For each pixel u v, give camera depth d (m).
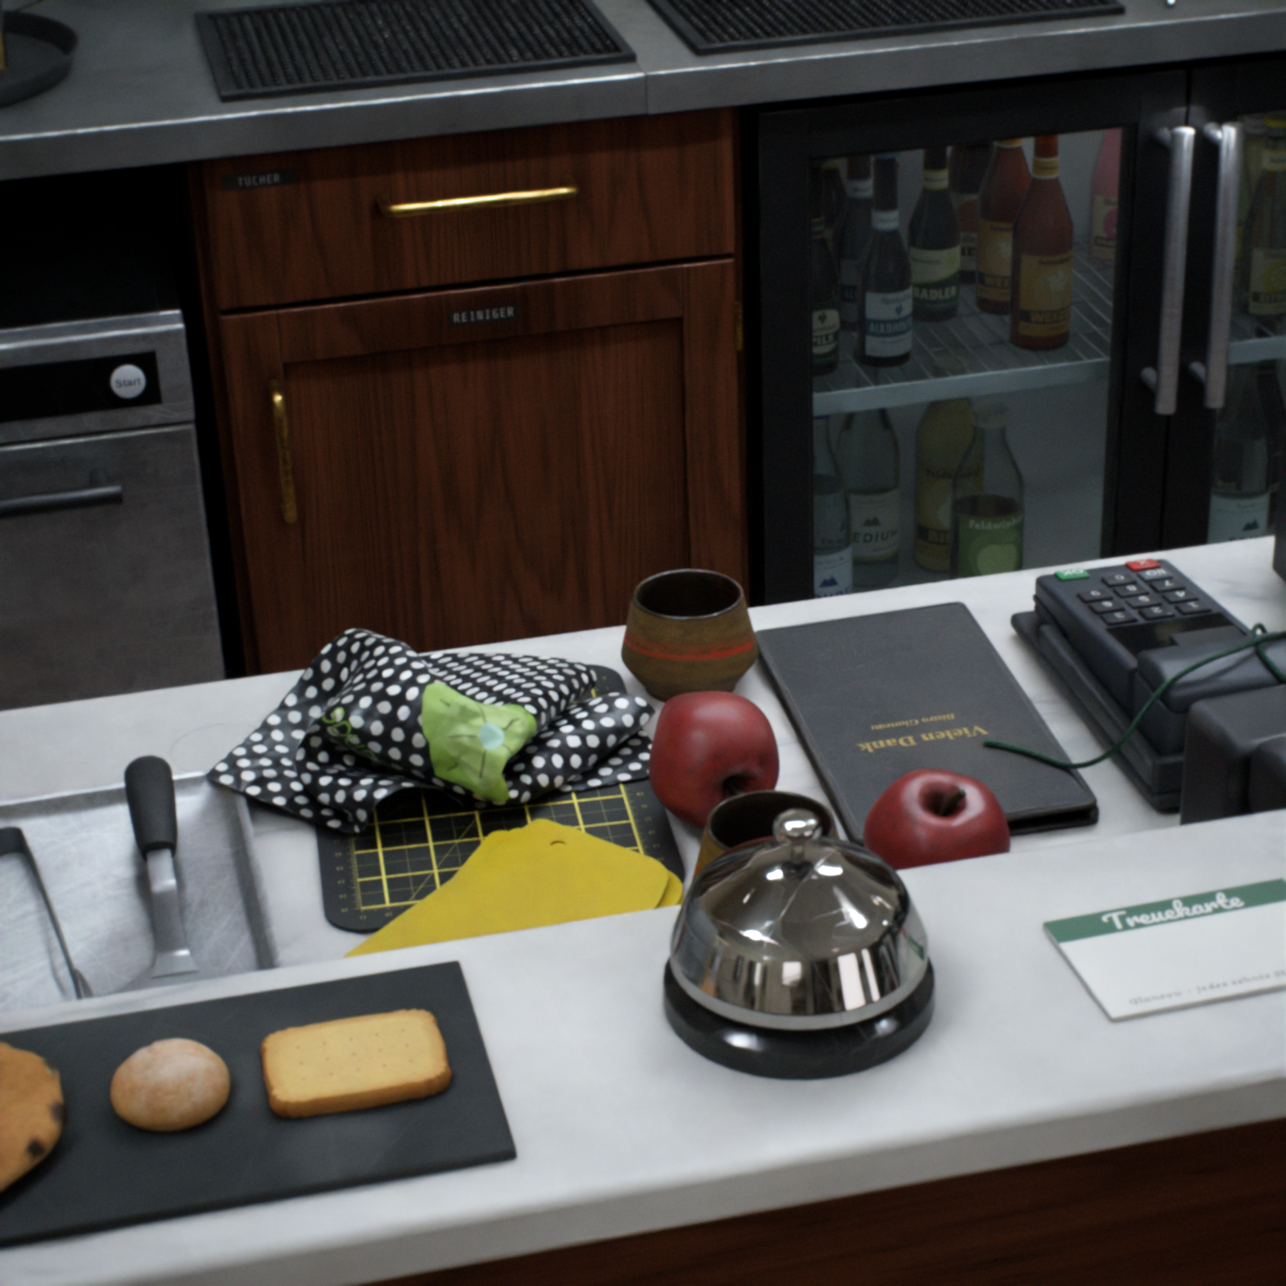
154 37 2.728
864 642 1.491
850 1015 0.797
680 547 2.808
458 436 2.694
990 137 2.671
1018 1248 0.870
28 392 2.556
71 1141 0.782
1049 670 1.458
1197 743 1.190
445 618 2.783
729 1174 0.768
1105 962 0.847
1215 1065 0.801
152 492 2.634
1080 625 1.431
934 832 1.233
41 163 2.457
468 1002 0.837
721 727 1.306
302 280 2.576
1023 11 2.680
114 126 2.458
